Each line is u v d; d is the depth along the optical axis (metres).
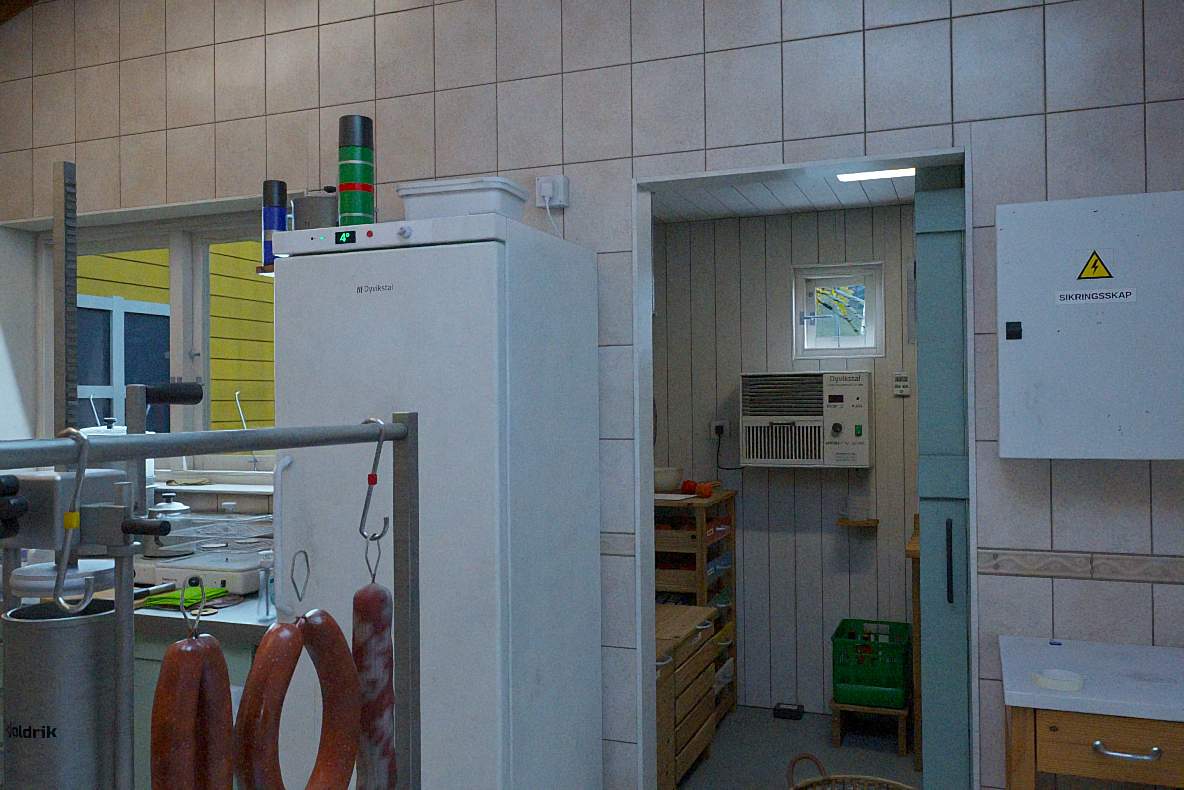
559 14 2.775
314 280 2.288
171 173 3.286
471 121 2.875
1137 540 2.244
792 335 4.515
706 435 4.664
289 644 0.808
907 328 4.336
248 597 2.736
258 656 0.801
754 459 4.366
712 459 4.653
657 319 4.756
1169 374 2.108
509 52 2.831
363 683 0.926
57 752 0.978
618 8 2.710
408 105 2.953
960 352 2.526
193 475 3.457
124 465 3.034
